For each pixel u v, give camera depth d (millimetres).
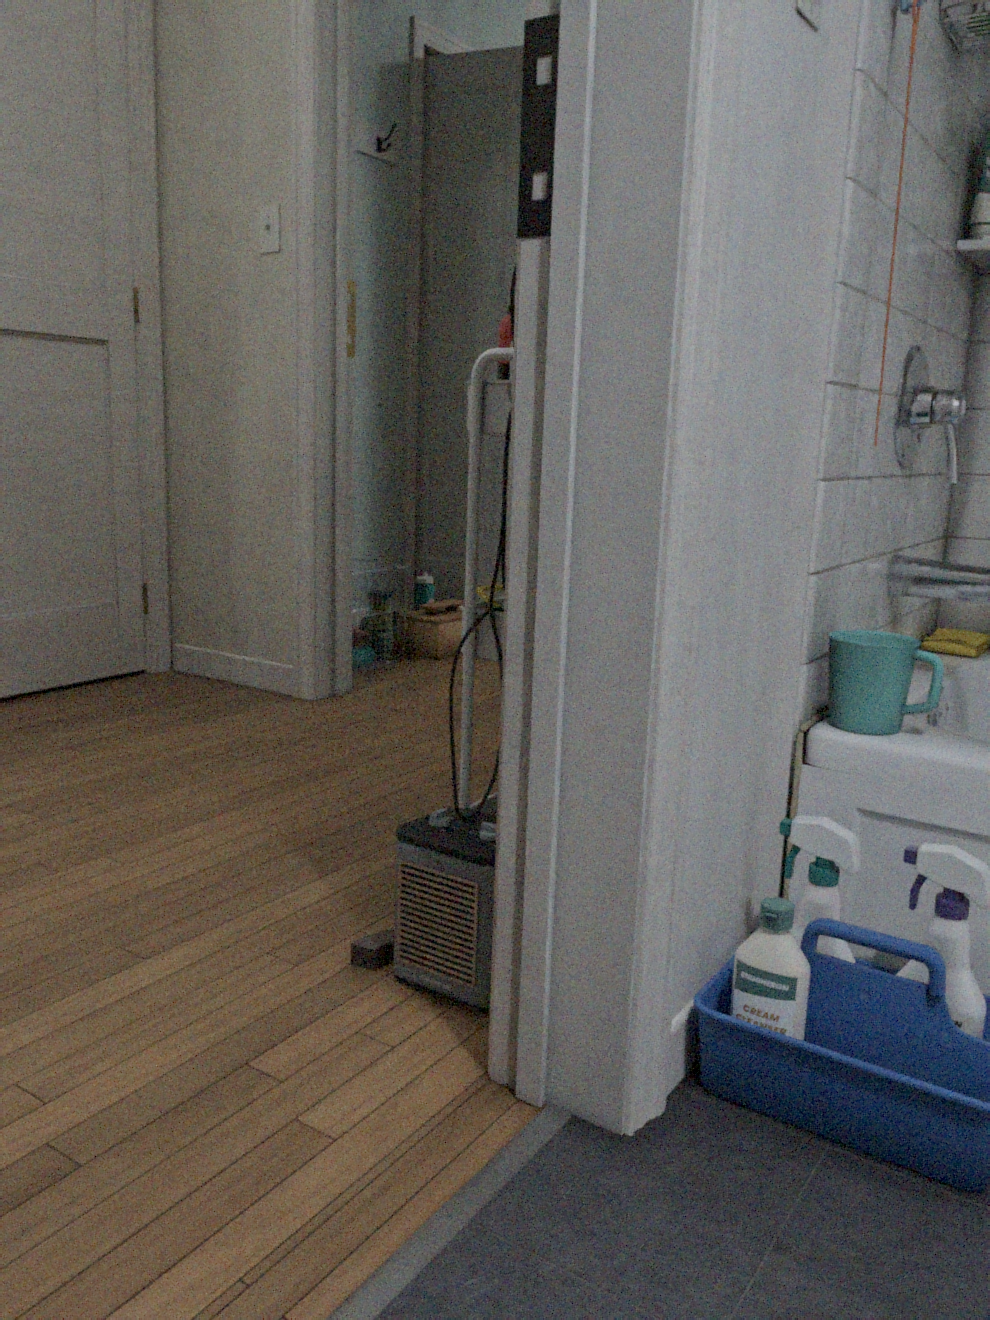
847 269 1217
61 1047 1230
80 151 2696
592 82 951
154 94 2818
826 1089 1100
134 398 2916
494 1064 1188
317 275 2628
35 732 2461
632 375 975
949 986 1151
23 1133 1080
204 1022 1292
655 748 1026
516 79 3610
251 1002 1340
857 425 1337
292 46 2544
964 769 1209
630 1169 1058
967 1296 914
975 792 1206
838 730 1303
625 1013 1082
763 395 1153
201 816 1970
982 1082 1113
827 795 1301
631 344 971
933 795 1232
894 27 1240
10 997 1332
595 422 1003
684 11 900
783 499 1254
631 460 988
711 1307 892
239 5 2637
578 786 1073
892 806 1260
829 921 1181
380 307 3700
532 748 1084
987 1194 1040
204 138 2767
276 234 2674
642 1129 1120
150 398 2948
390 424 3830
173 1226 962
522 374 1039
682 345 952
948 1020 1123
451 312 3857
